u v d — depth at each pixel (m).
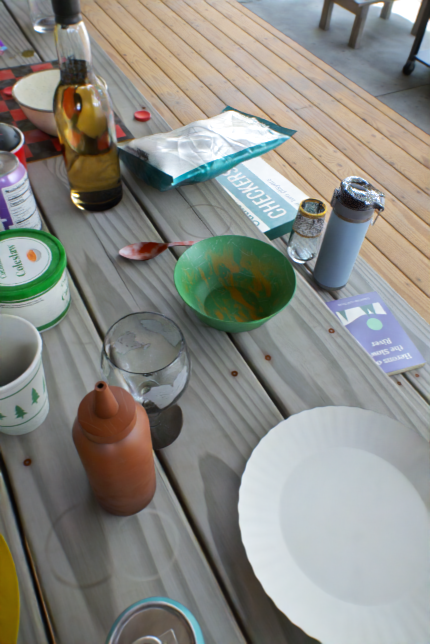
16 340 0.491
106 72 1.039
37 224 0.674
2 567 0.414
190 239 0.717
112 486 0.399
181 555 0.445
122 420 0.354
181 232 0.726
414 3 3.608
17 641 0.398
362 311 1.039
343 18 3.346
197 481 0.489
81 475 0.487
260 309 0.631
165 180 0.718
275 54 2.931
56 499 0.471
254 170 1.306
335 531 0.464
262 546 0.442
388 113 2.533
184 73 2.704
